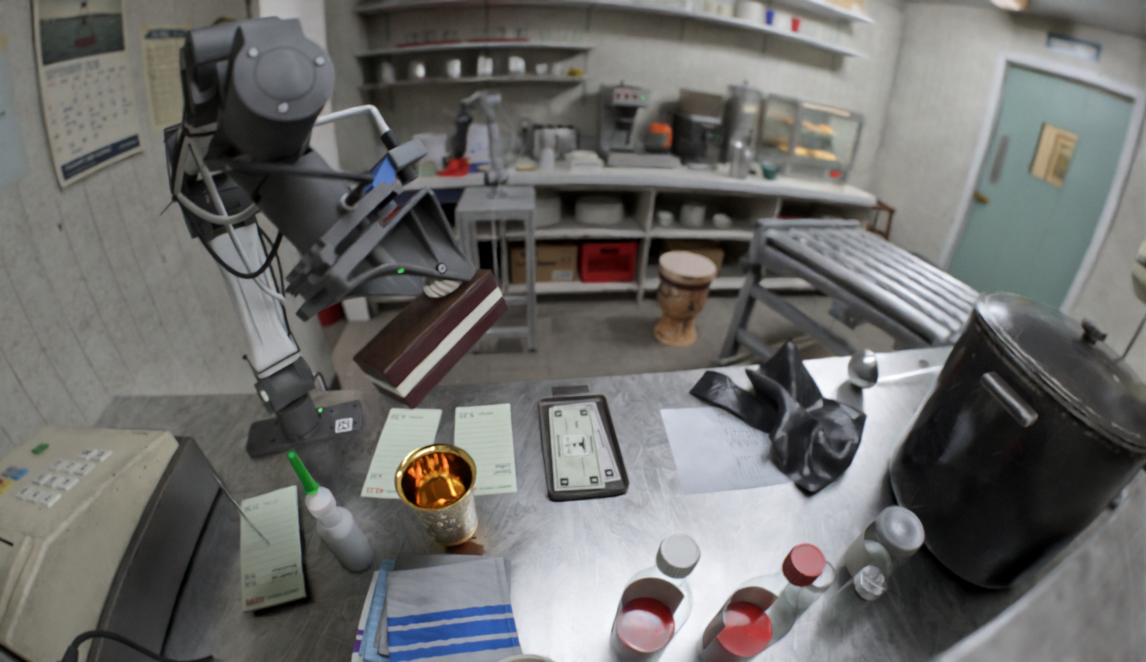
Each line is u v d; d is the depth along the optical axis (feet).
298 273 0.824
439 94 7.853
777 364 2.396
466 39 7.300
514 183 7.126
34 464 0.839
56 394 1.382
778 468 1.973
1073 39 3.732
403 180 1.051
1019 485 1.099
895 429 2.199
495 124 5.826
